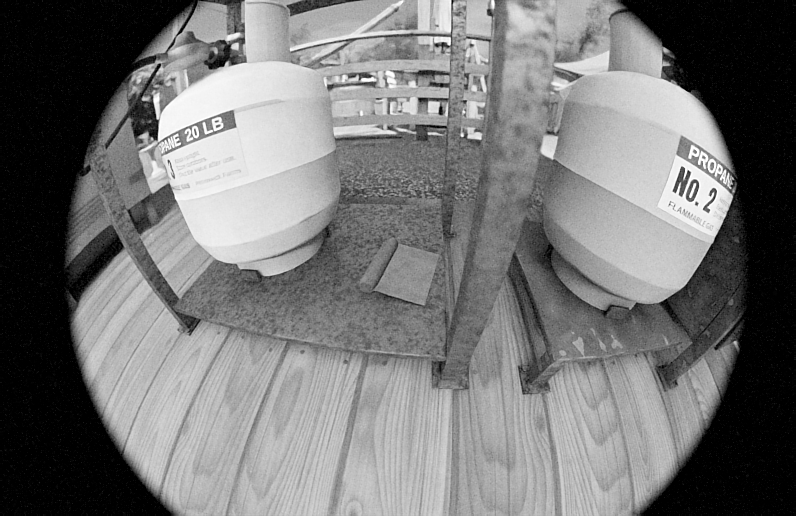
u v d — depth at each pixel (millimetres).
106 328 297
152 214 766
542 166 1385
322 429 256
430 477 211
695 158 95
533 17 63
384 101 2302
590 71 3144
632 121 138
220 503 138
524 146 113
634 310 293
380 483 205
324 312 329
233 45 192
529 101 96
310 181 307
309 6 267
